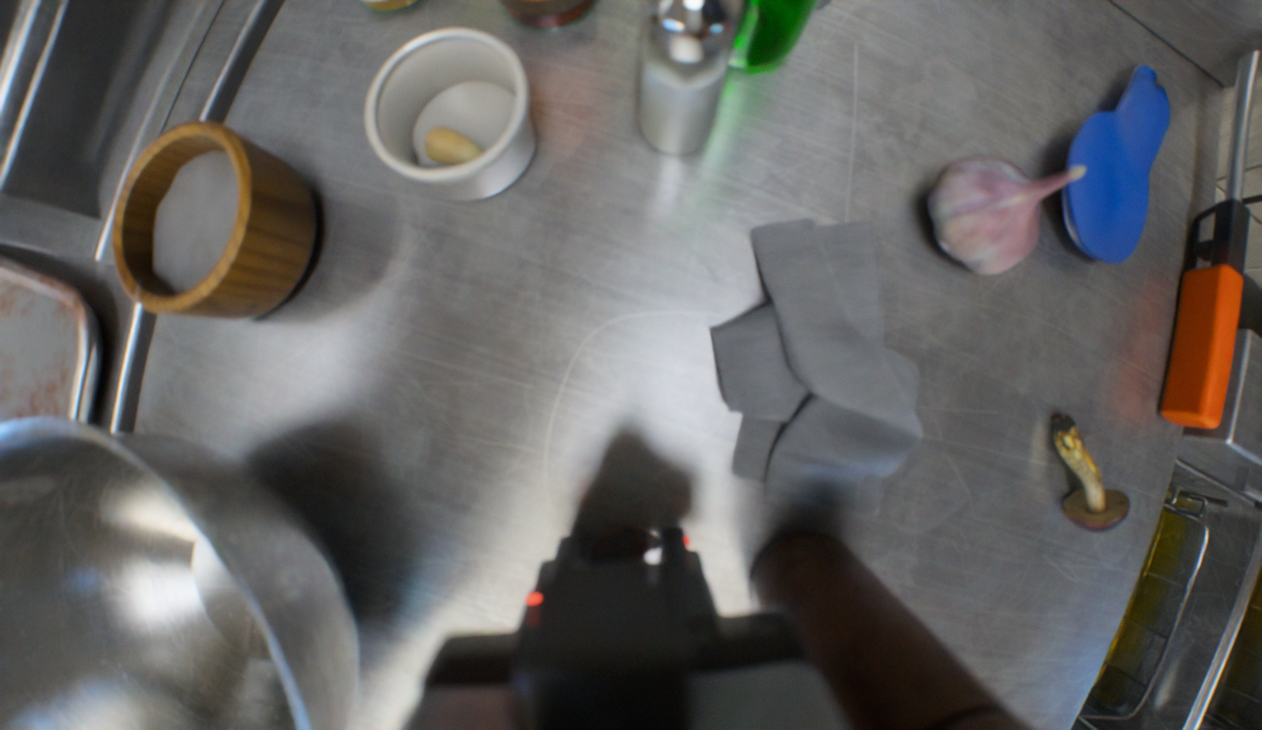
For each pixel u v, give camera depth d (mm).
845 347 179
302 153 191
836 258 201
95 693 145
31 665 132
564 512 204
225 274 144
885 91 207
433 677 92
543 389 202
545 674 71
